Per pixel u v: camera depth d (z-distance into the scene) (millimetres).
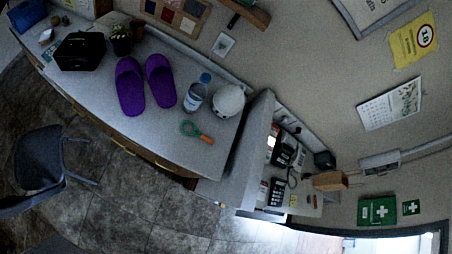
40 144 282
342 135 770
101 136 879
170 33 523
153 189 1016
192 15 423
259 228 1424
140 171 1007
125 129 363
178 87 526
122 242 659
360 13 219
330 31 334
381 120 505
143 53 475
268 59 537
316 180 887
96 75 332
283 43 451
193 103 437
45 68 173
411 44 162
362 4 190
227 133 583
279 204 638
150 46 505
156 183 1051
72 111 728
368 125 582
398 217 494
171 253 845
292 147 718
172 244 892
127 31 323
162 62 452
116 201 787
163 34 515
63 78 237
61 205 434
